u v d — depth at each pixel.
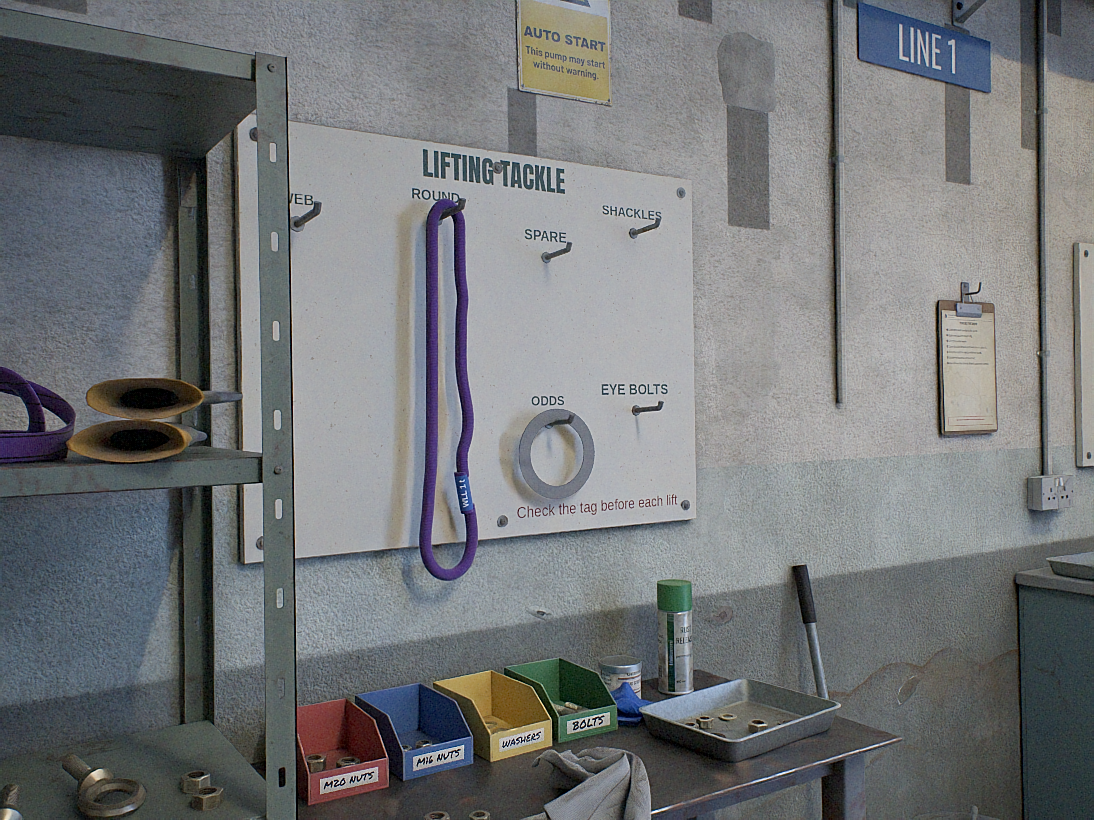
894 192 2.303
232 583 1.469
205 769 1.229
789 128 2.117
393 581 1.610
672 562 1.931
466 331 1.617
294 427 1.503
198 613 1.426
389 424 1.588
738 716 1.639
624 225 1.850
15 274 1.319
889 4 2.297
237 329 1.472
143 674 1.402
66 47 0.987
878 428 2.267
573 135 1.811
